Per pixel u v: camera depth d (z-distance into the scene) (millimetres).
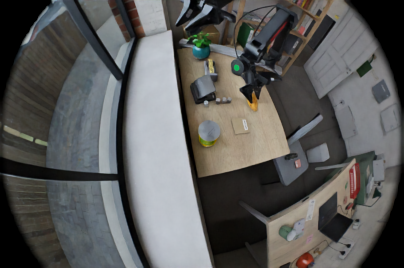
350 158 1134
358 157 902
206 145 479
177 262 279
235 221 1184
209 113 544
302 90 1683
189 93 571
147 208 331
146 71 468
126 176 355
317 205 540
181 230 316
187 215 330
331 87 1243
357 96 877
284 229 463
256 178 1311
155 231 311
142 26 485
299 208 547
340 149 1396
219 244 1105
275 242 496
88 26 141
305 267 314
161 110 415
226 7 807
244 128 520
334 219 442
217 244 1105
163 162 370
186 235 311
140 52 512
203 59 626
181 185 354
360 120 923
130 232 274
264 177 1312
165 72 463
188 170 365
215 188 1286
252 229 1148
